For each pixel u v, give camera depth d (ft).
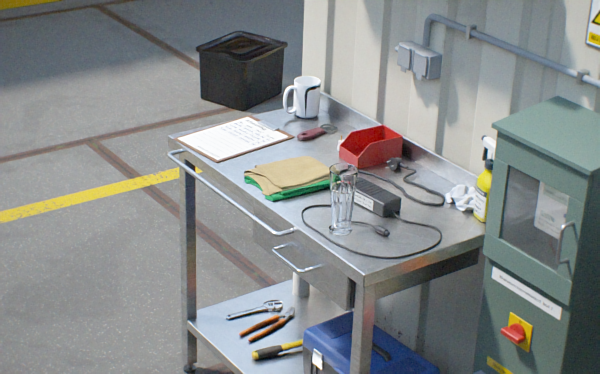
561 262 8.793
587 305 9.109
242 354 11.876
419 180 10.807
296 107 12.055
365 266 9.308
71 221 15.907
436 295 11.610
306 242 9.814
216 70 19.697
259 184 10.577
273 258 15.153
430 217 10.128
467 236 9.830
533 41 9.667
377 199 10.111
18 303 13.954
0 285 14.318
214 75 19.766
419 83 10.964
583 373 9.468
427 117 10.981
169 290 14.339
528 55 9.559
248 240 15.577
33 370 12.717
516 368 9.721
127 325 13.593
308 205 10.263
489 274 9.732
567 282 8.903
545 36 9.539
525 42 9.734
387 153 11.116
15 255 15.006
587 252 8.823
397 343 11.109
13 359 12.894
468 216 10.169
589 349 9.378
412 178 10.842
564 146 8.733
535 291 9.300
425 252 9.551
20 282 14.398
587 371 9.492
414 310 11.885
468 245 9.814
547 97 9.682
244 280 14.618
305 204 10.279
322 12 12.029
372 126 11.622
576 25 9.151
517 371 9.719
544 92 9.697
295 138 11.606
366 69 11.617
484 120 10.317
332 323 11.381
